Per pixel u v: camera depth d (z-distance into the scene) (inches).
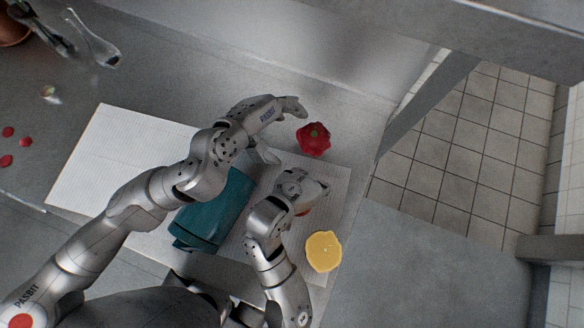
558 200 55.05
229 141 13.22
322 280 21.50
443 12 5.22
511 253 55.72
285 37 21.80
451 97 67.06
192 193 12.34
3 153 24.78
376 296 53.19
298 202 16.53
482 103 66.55
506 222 57.66
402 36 17.40
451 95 67.23
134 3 25.69
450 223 57.57
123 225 14.59
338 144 25.12
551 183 58.24
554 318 47.08
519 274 54.48
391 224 57.49
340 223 22.89
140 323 14.23
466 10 5.01
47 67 27.68
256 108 14.57
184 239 18.23
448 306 52.67
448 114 65.60
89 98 26.58
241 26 22.68
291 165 24.46
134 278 54.12
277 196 15.92
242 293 21.21
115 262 55.05
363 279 54.14
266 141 25.20
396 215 58.08
